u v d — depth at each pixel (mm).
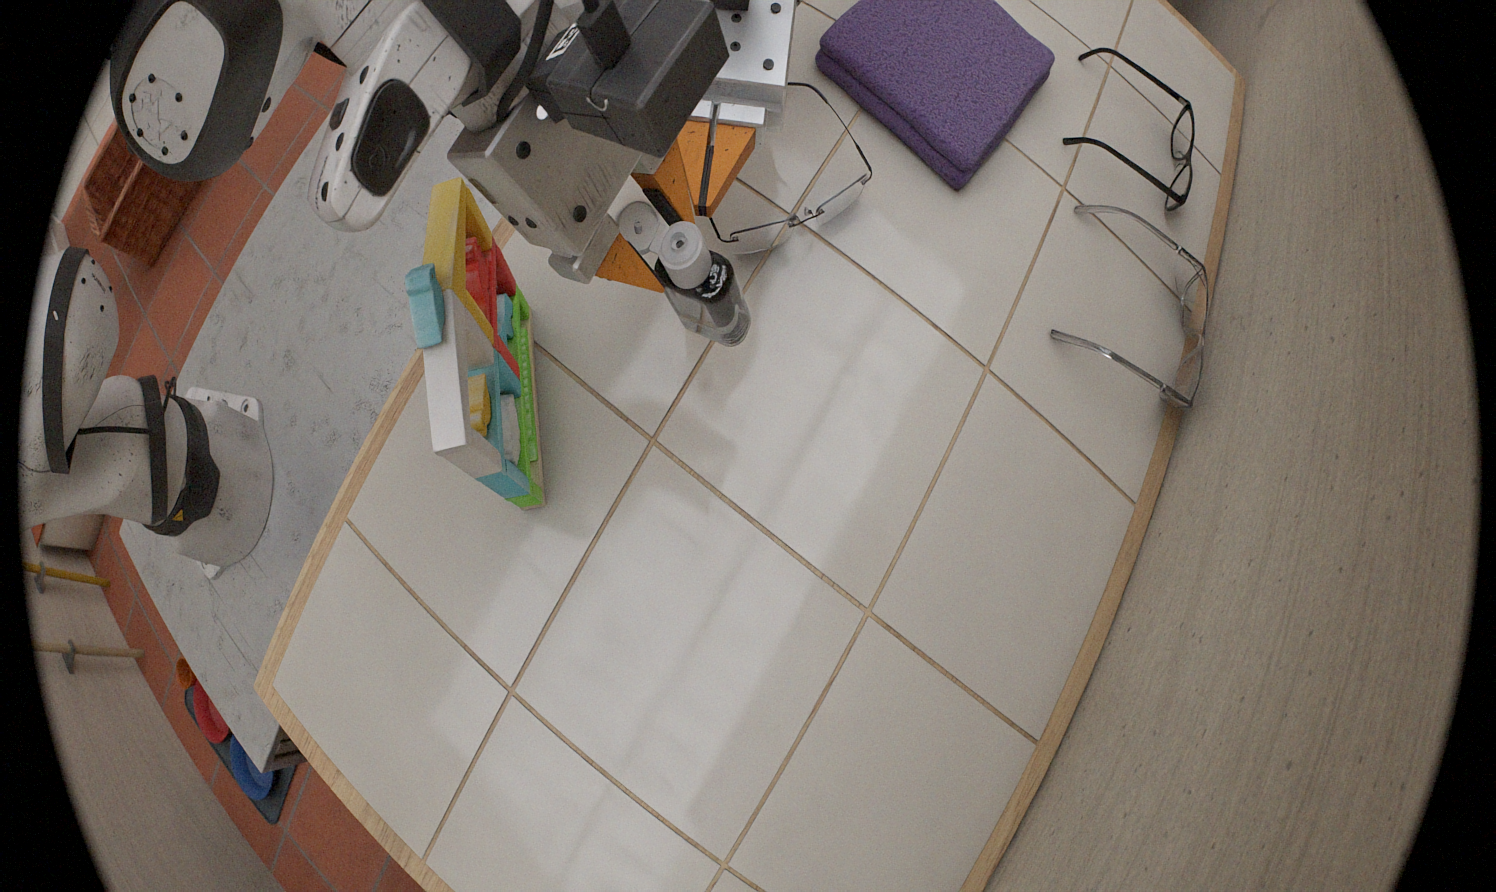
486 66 185
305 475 595
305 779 1140
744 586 502
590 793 472
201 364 608
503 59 196
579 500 507
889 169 564
